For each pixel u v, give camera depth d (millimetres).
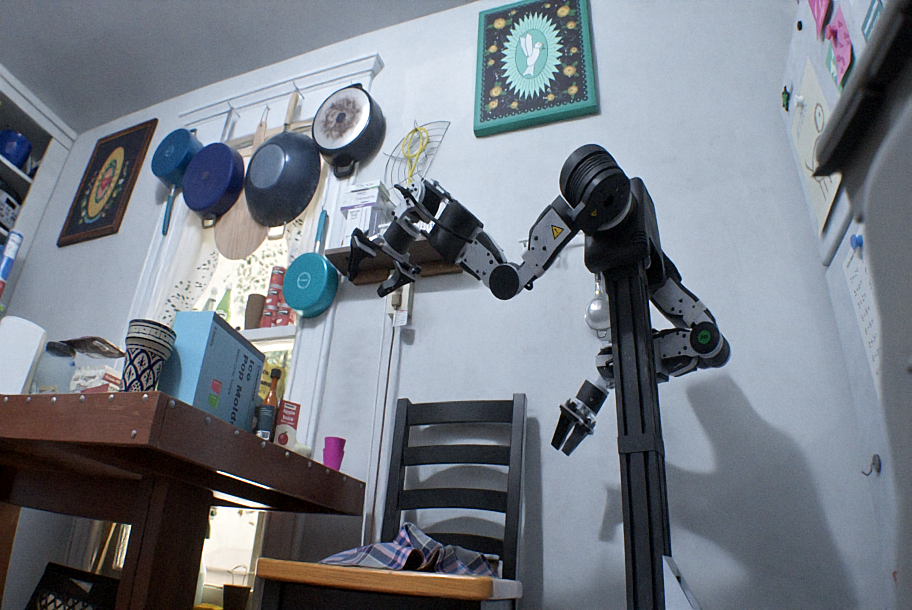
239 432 929
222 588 1493
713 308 1309
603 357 1105
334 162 1914
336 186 1899
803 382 1170
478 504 1238
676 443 1213
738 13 1654
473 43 1997
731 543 1092
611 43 1773
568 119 1700
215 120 2330
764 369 1211
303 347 1653
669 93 1613
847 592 977
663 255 1088
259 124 2161
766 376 1203
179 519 1059
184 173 2151
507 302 1505
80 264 2299
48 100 2603
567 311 1434
